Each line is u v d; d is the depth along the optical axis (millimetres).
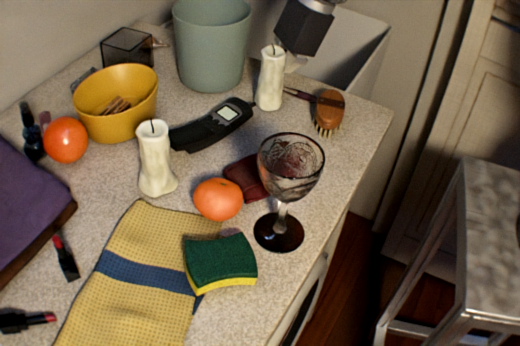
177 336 516
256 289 578
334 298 1581
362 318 1525
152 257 598
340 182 728
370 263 1699
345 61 1422
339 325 1502
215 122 777
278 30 783
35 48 822
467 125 1218
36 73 853
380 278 1651
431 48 1288
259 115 837
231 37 792
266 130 807
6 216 572
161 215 650
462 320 654
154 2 1111
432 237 1031
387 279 1648
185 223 645
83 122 720
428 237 1035
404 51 1343
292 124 825
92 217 640
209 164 737
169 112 826
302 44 751
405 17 1273
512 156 1193
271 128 812
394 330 1356
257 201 687
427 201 1463
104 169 711
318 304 1560
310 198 699
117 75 815
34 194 600
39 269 566
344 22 1348
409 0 1233
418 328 1351
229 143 776
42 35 824
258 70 946
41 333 498
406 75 1389
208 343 518
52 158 684
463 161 885
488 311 628
